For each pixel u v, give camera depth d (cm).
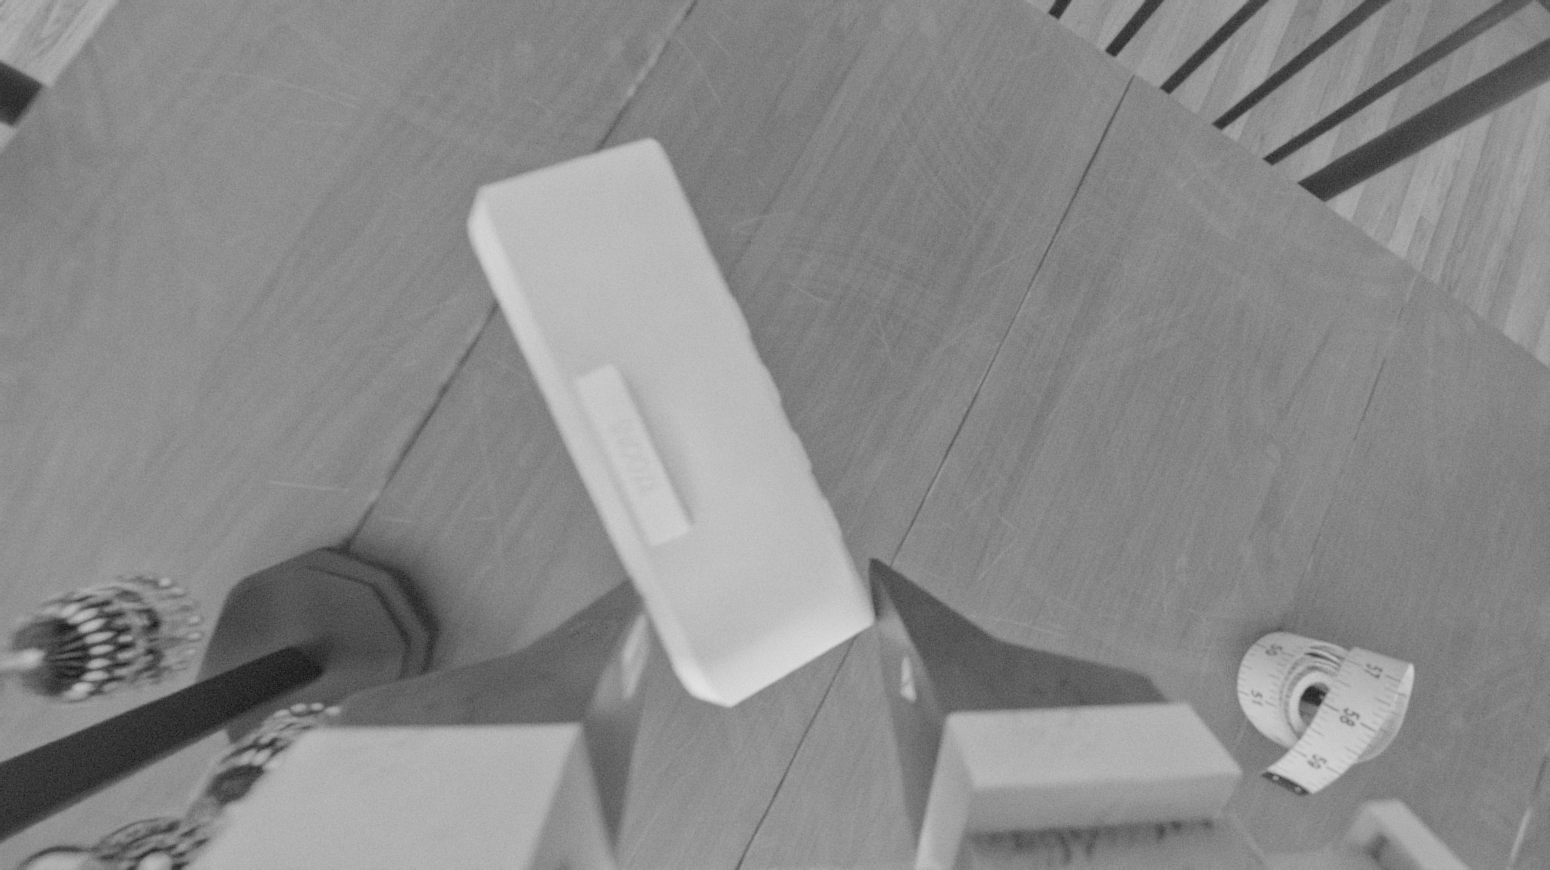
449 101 21.7
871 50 24.6
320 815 6.2
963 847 7.2
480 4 22.1
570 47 22.5
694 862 21.4
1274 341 26.9
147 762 12.7
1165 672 24.9
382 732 7.2
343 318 20.7
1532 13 134.6
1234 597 25.7
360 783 6.6
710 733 21.8
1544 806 28.0
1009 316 24.8
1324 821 25.8
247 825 6.1
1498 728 27.7
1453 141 127.2
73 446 19.0
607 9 22.9
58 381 19.1
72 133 19.5
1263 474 26.3
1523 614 28.4
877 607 12.8
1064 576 24.5
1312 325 27.3
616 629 10.2
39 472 18.8
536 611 21.1
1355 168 46.9
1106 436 25.2
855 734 22.7
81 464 19.0
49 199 19.3
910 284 24.2
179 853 11.4
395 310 21.0
